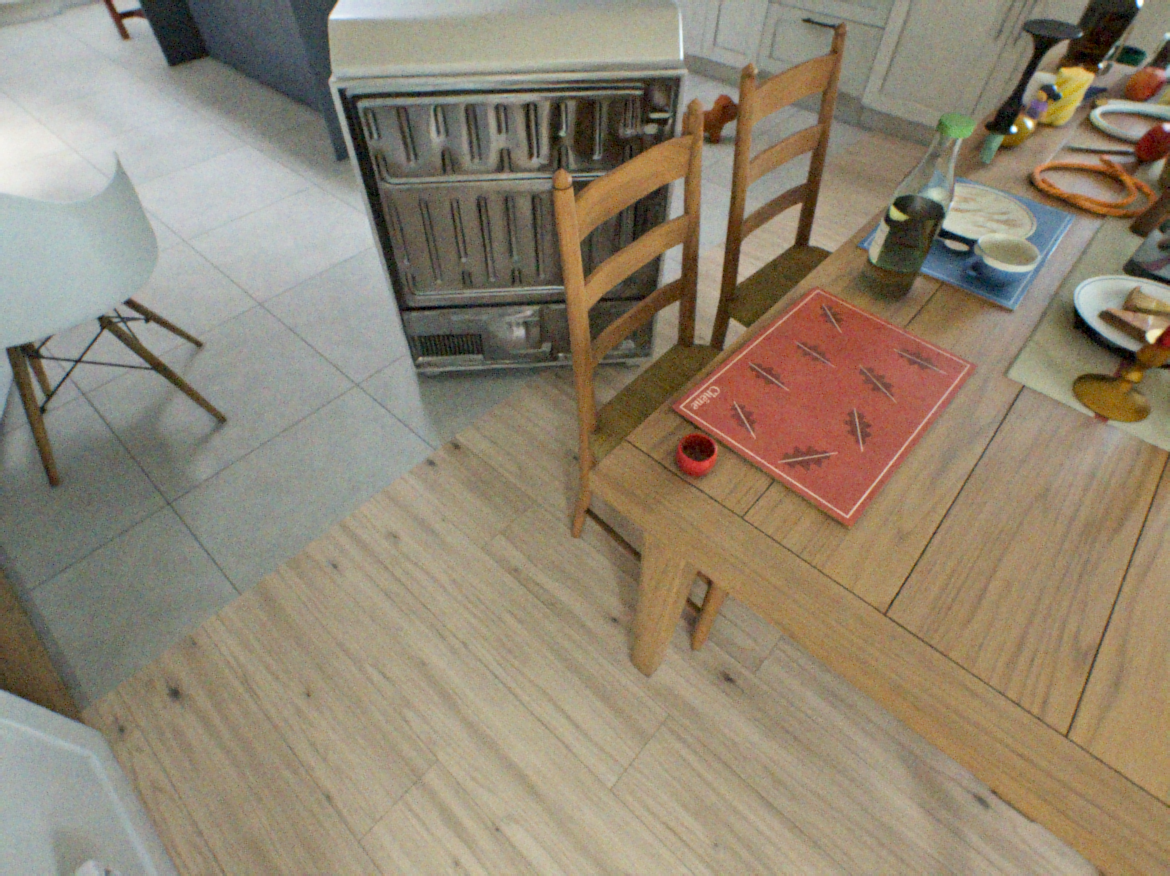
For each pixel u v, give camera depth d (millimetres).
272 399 1872
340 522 1591
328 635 1397
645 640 1197
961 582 669
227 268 2311
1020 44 2453
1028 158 1305
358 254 2366
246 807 1176
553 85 1307
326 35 2526
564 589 1472
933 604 652
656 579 987
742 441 791
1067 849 1133
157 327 2091
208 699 1305
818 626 637
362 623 1416
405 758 1233
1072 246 1090
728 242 1355
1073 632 632
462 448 1749
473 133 1366
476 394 1885
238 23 3248
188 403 1862
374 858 1124
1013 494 744
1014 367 887
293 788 1197
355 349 2016
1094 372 880
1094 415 826
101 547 1542
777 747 1245
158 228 2492
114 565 1509
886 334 926
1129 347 861
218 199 2638
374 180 1425
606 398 1874
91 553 1531
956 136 797
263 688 1320
